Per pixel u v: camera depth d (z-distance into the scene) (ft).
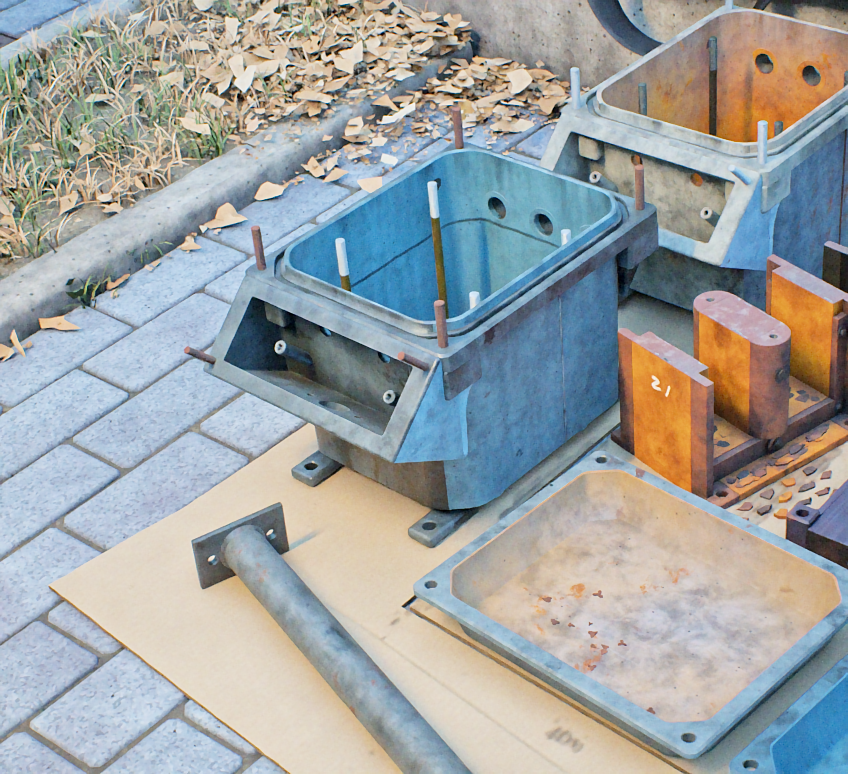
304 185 8.294
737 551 5.806
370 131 8.623
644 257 6.247
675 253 6.896
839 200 6.950
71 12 10.137
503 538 5.875
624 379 6.264
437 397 5.655
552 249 6.562
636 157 7.218
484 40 9.094
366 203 6.352
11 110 8.957
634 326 7.077
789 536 5.911
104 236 7.797
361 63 8.870
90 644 5.916
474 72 8.936
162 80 8.892
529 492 6.302
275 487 6.455
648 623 5.693
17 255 7.798
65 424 6.915
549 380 6.170
